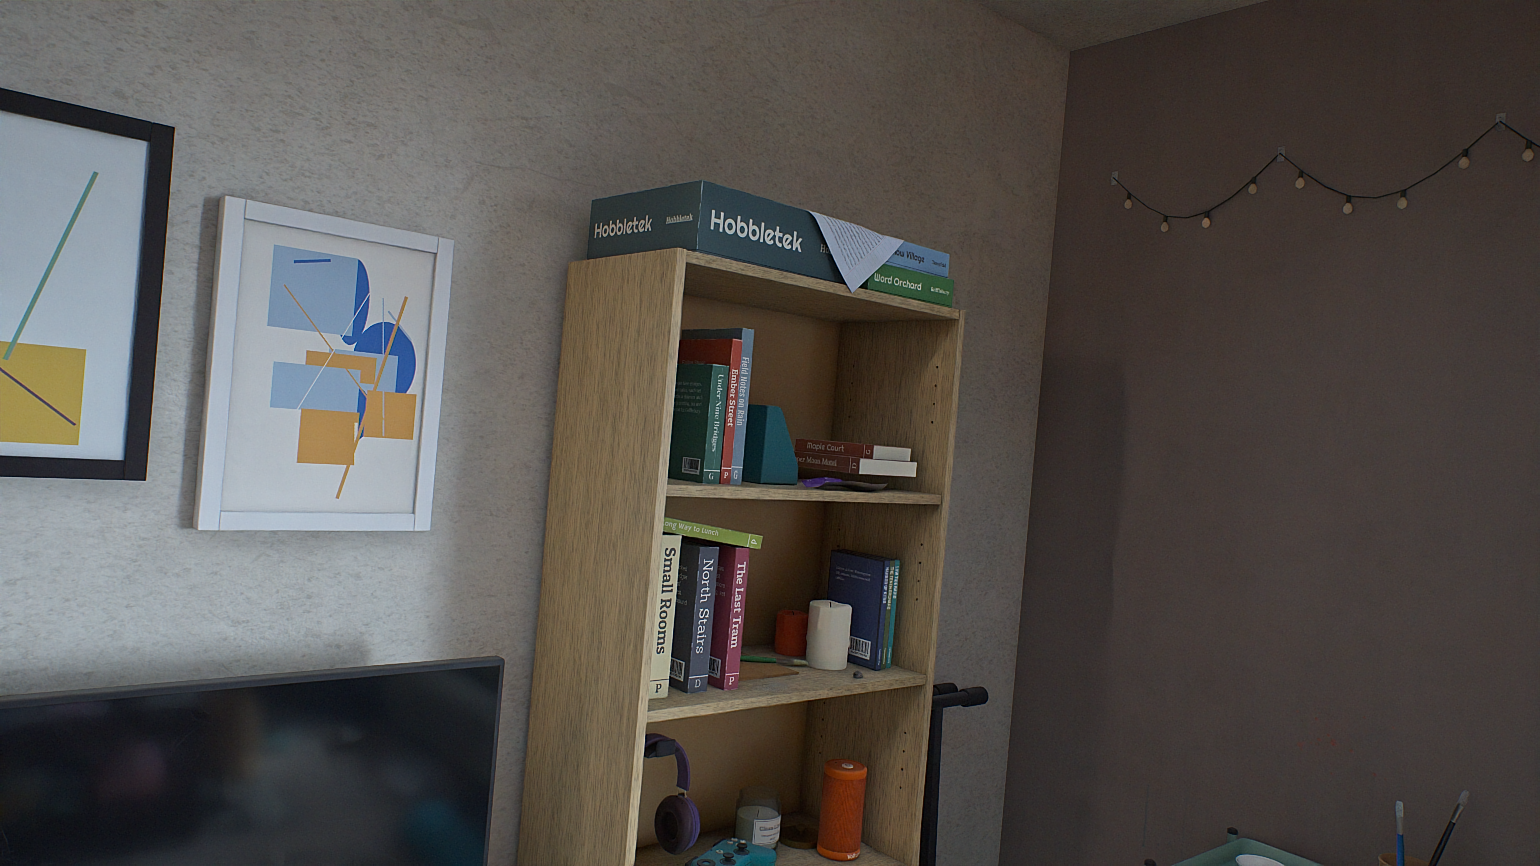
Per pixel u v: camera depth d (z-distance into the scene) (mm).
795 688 1614
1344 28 1995
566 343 1610
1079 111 2433
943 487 1783
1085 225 2402
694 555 1534
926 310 1725
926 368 1829
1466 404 1803
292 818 1220
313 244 1375
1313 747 1958
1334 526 1953
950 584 2300
